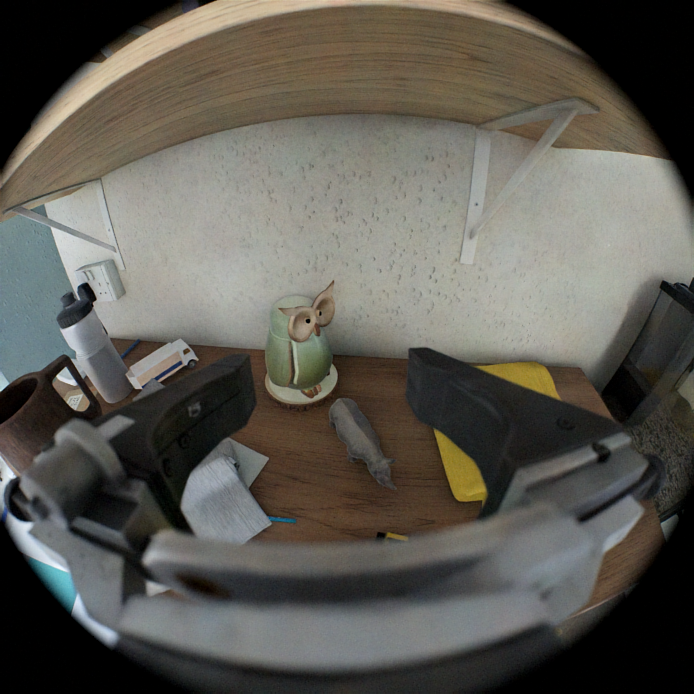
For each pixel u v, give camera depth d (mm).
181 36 51
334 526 240
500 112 159
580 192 248
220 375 88
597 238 280
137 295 464
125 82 66
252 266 403
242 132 273
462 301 396
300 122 263
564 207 270
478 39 57
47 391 173
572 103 80
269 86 138
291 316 284
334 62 104
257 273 410
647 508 164
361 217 339
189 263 409
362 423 289
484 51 67
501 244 328
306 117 258
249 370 110
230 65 90
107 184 312
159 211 349
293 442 328
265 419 358
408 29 62
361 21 58
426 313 419
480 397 72
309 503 262
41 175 126
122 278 440
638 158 173
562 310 371
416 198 312
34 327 360
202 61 76
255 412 367
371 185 309
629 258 277
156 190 326
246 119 231
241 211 347
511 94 111
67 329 263
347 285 407
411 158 279
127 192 325
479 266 356
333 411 307
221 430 89
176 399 69
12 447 118
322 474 292
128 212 349
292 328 287
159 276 430
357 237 358
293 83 138
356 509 256
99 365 320
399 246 358
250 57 85
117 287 434
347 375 429
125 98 83
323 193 323
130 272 429
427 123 246
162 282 438
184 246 389
